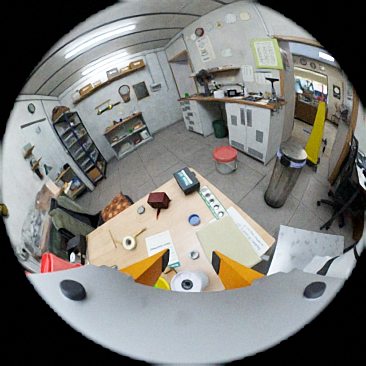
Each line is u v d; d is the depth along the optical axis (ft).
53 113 3.230
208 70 5.270
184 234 1.280
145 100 9.147
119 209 2.933
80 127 6.900
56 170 5.454
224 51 3.692
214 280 0.830
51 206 1.410
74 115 5.954
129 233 1.433
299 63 4.905
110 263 1.111
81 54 1.758
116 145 9.882
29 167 1.481
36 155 3.524
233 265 0.206
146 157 8.180
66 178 6.356
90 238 1.461
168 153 7.689
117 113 8.416
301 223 2.551
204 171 5.613
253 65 3.284
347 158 1.210
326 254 0.465
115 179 7.360
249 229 1.105
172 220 1.451
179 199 1.664
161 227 1.412
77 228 1.786
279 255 0.839
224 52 3.752
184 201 1.618
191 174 1.733
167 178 5.942
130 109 8.891
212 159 6.095
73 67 2.323
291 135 5.947
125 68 5.808
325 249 0.520
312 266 0.463
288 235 0.944
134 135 10.424
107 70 5.056
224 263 0.246
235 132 5.215
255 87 4.201
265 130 3.680
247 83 4.399
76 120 6.321
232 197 4.237
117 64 5.600
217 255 0.320
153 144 9.502
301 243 0.791
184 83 9.782
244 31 1.822
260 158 4.715
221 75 5.281
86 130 7.197
